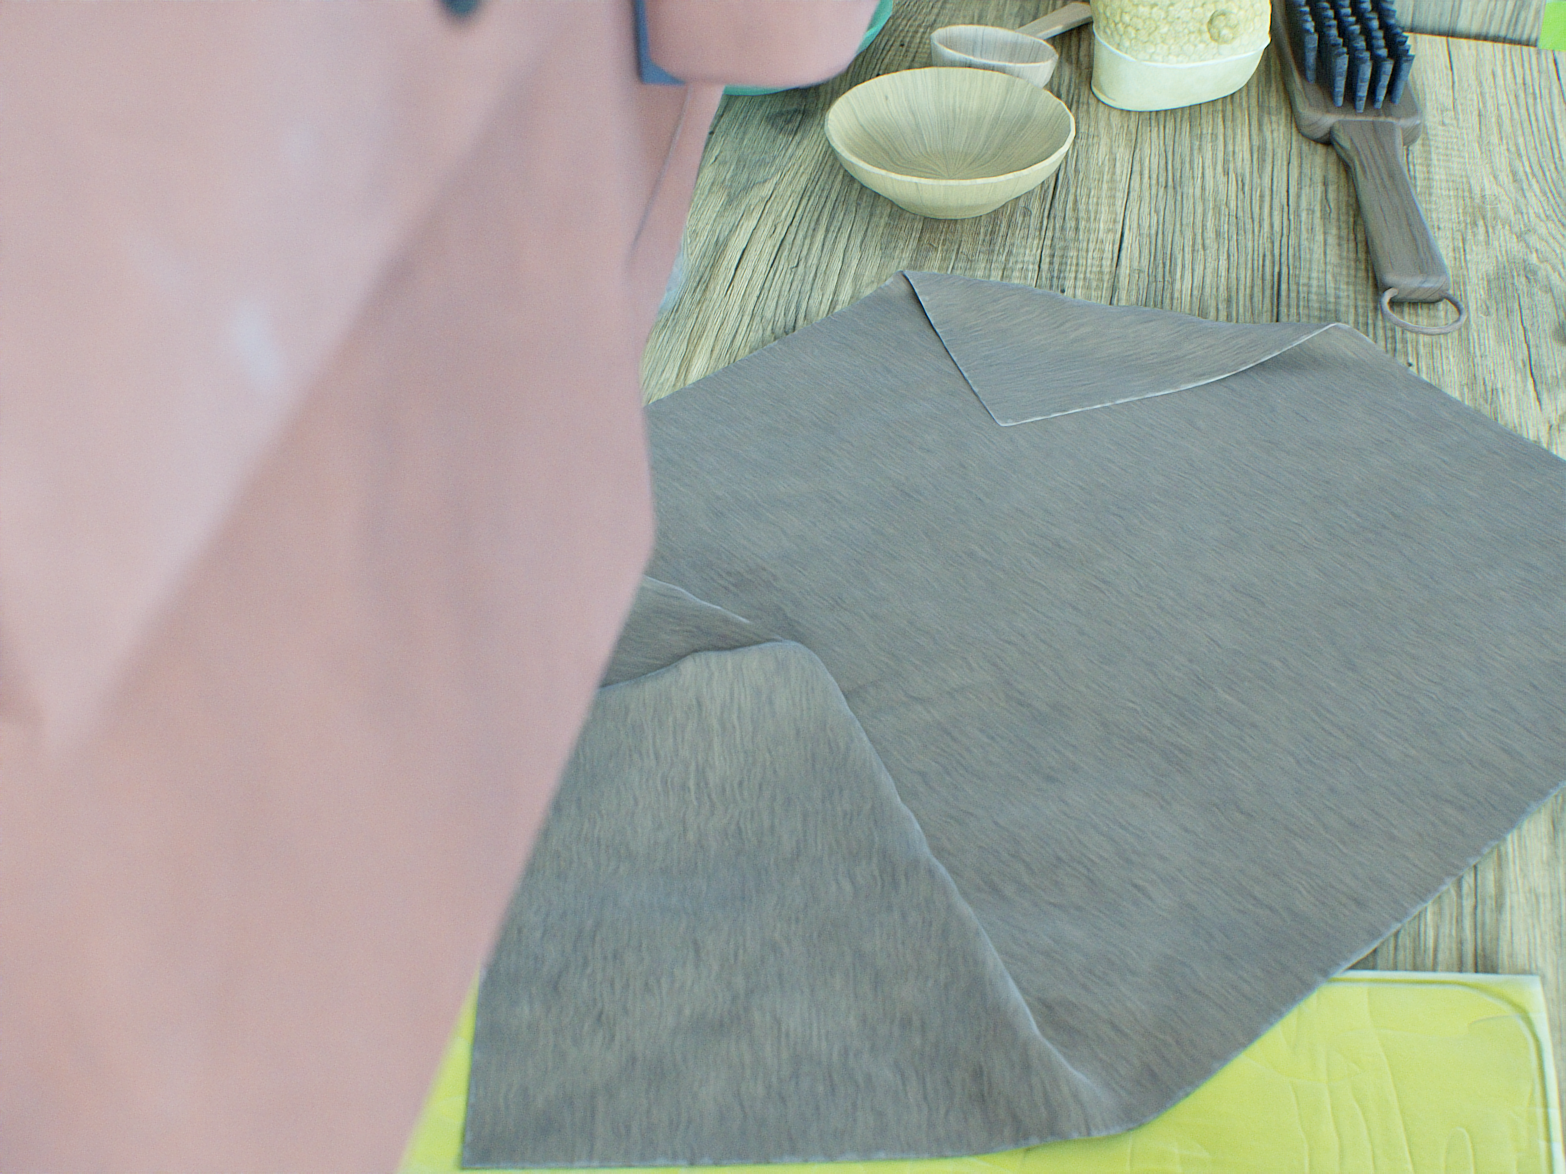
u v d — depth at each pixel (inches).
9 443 4.12
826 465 27.14
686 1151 19.06
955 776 22.79
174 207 4.69
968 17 37.52
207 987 6.04
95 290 4.39
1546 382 28.26
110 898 5.52
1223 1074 19.55
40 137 4.07
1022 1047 19.36
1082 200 32.28
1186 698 23.57
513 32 6.86
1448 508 26.05
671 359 29.21
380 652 7.15
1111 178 32.80
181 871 5.78
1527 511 25.96
